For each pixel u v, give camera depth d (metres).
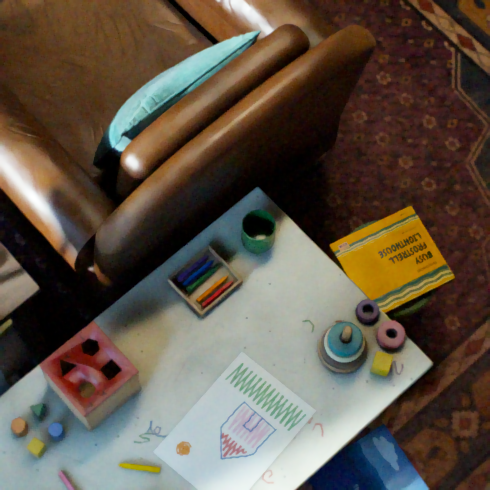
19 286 2.795
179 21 3.262
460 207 3.524
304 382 2.762
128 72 3.202
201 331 2.804
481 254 3.469
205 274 2.840
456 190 3.544
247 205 2.925
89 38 3.243
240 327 2.809
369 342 2.800
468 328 3.385
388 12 3.772
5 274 2.806
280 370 2.772
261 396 2.746
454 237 3.488
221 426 2.718
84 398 2.607
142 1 3.287
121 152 2.941
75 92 3.179
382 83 3.675
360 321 2.819
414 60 3.708
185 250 2.879
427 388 3.318
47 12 3.272
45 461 2.683
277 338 2.800
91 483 2.666
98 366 2.635
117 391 2.629
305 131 3.032
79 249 2.778
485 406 3.300
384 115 3.633
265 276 2.857
